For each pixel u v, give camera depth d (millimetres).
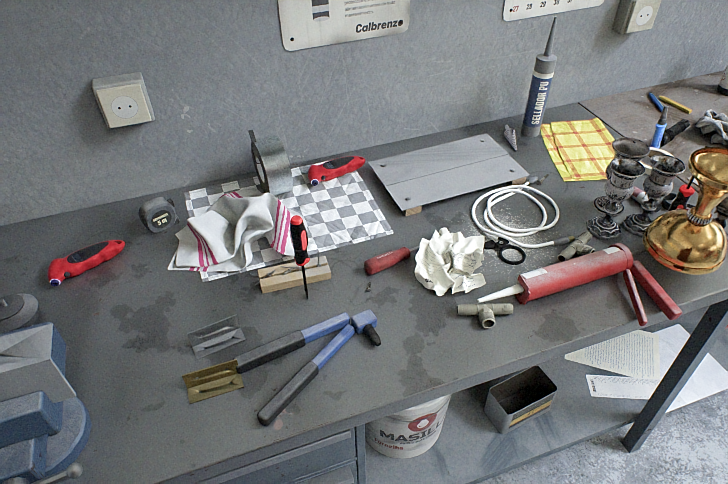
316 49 1222
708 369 1782
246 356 927
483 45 1367
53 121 1127
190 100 1198
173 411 882
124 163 1240
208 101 1214
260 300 1053
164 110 1192
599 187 1297
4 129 1104
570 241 1153
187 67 1150
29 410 722
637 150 1154
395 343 974
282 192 1258
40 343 735
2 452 742
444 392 928
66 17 1014
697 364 1423
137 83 1096
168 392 908
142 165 1259
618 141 1159
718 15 1578
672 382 1483
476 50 1370
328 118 1349
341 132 1389
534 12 1353
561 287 1022
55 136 1148
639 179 1317
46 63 1053
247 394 903
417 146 1438
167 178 1302
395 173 1309
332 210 1248
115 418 875
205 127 1251
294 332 962
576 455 1742
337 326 983
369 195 1286
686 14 1533
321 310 1032
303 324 1008
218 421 868
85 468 816
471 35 1337
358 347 969
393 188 1270
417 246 1142
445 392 929
